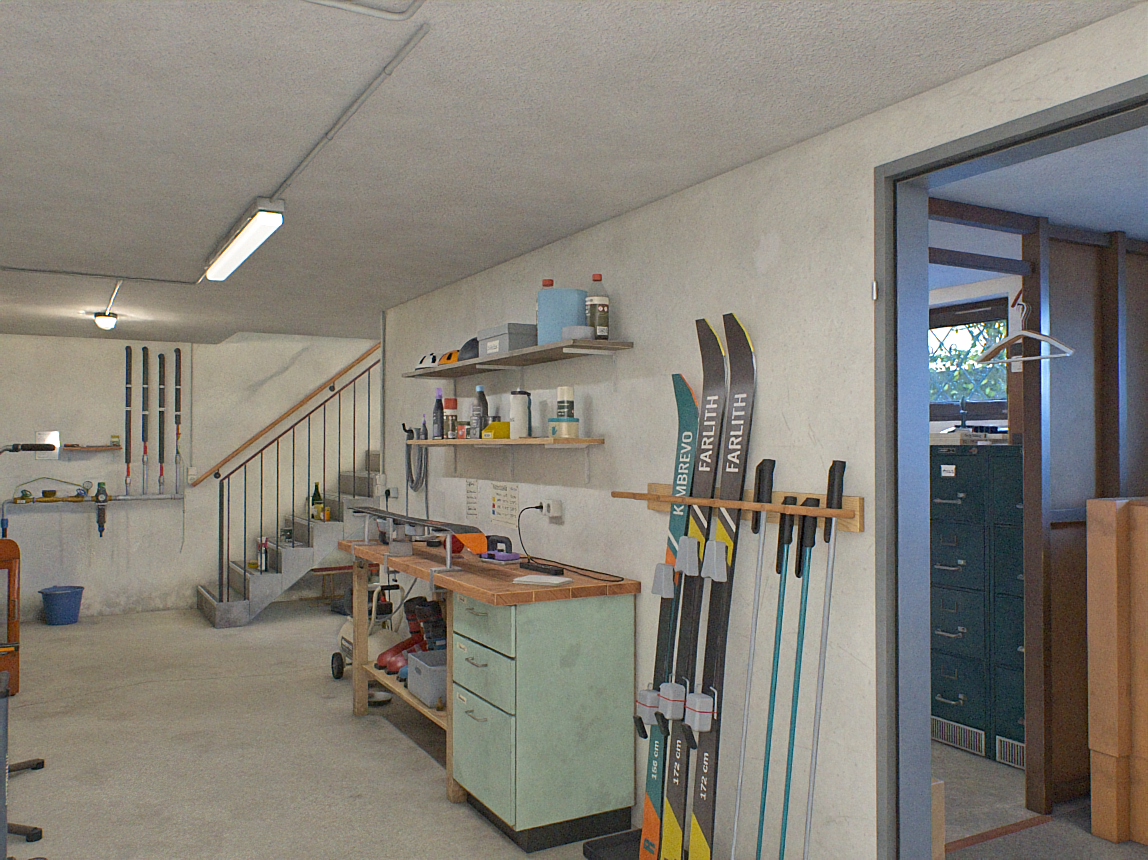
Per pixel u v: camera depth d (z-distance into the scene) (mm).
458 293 4775
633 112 2354
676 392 3044
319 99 2267
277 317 6143
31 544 7130
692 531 2892
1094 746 3205
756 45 1960
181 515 7642
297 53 2001
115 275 4625
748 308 2777
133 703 4850
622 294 3394
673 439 3108
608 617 3227
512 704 3050
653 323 3217
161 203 3245
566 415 3566
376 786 3670
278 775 3793
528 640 3078
